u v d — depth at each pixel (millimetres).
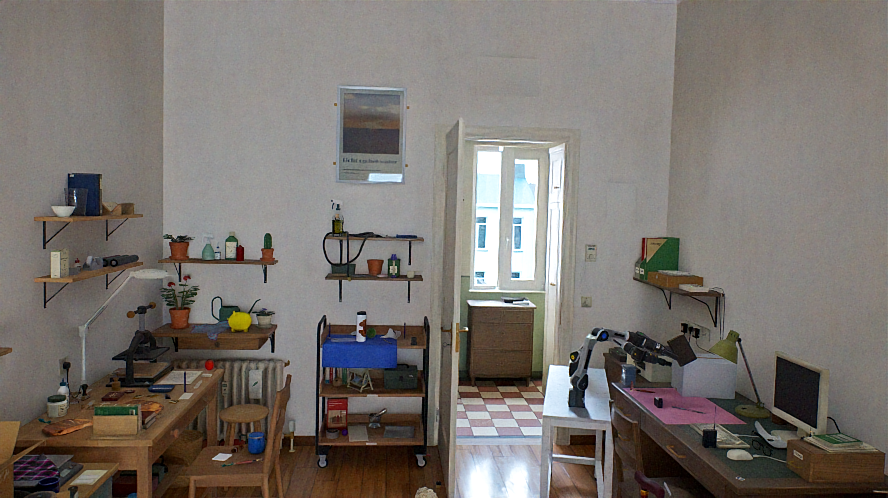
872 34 2888
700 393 3758
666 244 4763
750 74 3877
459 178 3901
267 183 4749
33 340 3034
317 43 4721
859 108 2959
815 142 3263
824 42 3212
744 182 3916
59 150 3229
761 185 3734
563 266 4964
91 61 3546
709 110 4374
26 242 2957
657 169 4981
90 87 3541
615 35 4895
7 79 2784
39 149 3047
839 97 3094
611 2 4878
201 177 4709
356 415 4849
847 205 3022
